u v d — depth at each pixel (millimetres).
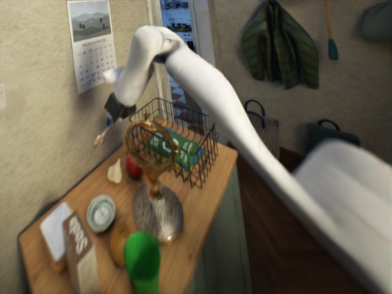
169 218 505
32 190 586
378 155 1258
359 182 170
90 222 533
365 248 149
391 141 1213
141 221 513
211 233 526
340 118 1374
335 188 176
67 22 726
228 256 614
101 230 506
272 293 875
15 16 597
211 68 297
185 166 683
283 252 1009
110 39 867
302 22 1483
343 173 179
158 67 1084
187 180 639
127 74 412
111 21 893
